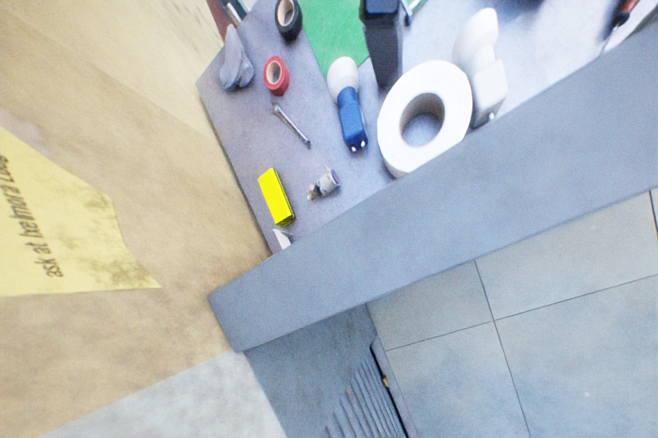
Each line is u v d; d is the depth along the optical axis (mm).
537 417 1200
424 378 1349
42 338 210
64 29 317
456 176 219
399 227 249
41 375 203
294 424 468
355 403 961
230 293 358
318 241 285
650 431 1053
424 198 233
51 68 287
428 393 1369
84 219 267
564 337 1058
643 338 965
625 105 172
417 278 258
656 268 892
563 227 948
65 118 283
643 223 868
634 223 876
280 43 438
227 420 345
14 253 211
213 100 515
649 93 167
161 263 332
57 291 228
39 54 280
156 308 306
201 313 364
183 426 290
